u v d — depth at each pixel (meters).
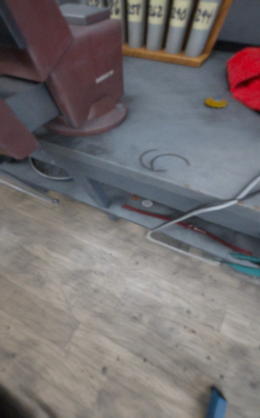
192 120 0.199
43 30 0.093
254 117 0.202
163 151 0.170
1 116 0.102
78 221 1.065
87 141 0.179
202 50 0.283
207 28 0.240
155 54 0.286
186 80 0.255
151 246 0.979
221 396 0.625
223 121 0.198
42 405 0.646
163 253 0.957
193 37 0.252
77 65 0.126
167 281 0.879
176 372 0.695
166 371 0.696
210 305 0.821
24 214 1.092
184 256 0.948
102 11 0.128
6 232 1.026
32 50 0.094
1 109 0.099
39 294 0.847
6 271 0.906
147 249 0.969
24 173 0.731
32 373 0.693
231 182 0.149
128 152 0.169
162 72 0.270
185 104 0.218
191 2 0.224
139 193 0.225
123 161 0.163
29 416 0.631
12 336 0.758
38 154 0.243
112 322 0.785
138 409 0.640
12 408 0.642
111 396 0.658
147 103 0.220
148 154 0.168
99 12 0.126
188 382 0.679
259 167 0.158
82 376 0.689
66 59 0.116
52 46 0.102
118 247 0.976
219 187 0.146
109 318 0.794
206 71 0.272
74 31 0.117
